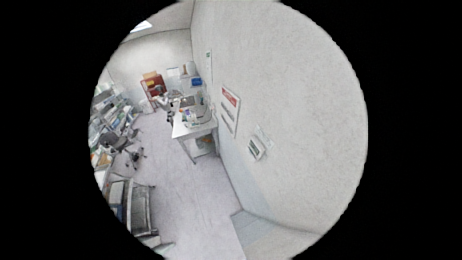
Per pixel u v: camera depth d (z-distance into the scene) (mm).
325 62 84
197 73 1831
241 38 248
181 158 1659
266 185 378
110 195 502
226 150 1038
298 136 187
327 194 118
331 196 108
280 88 198
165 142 1908
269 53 183
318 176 144
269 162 325
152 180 1257
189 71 1576
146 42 1418
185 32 1725
